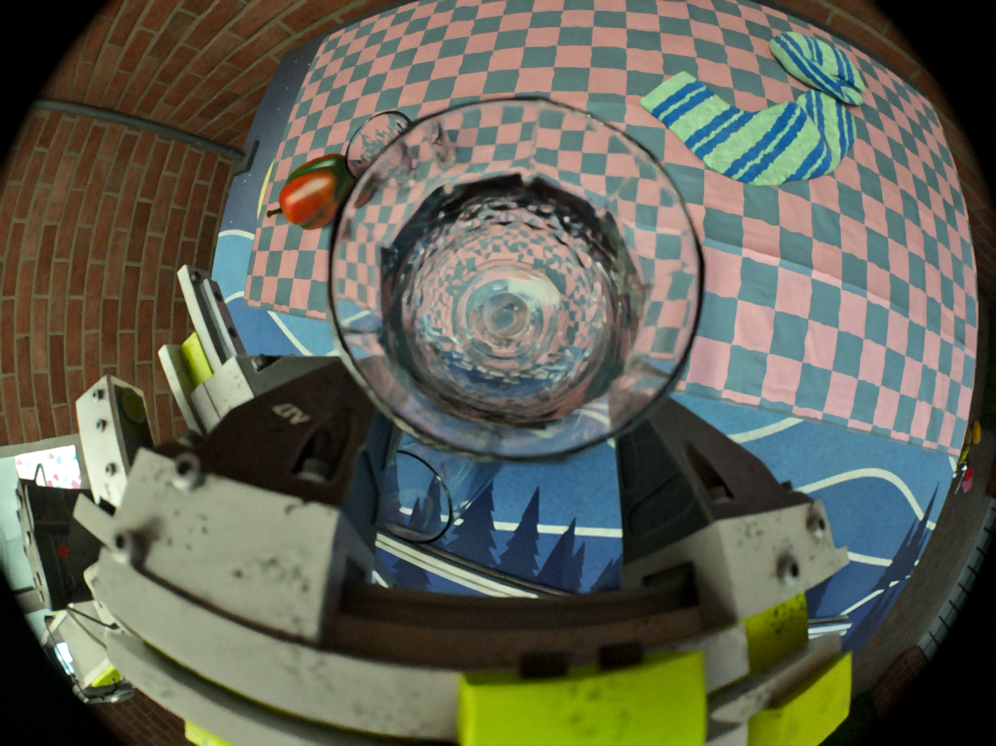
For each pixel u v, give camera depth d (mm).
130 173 556
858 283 181
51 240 334
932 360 139
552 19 256
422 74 314
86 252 487
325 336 375
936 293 129
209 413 107
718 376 241
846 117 148
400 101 326
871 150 146
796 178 193
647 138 244
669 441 74
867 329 181
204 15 240
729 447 75
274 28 371
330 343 373
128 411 74
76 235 430
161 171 673
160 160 649
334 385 72
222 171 918
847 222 179
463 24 291
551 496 295
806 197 195
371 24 341
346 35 359
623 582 76
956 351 115
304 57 396
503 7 272
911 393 156
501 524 314
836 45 121
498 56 282
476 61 291
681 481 65
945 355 127
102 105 301
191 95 502
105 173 459
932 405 139
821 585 195
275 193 406
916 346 151
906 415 159
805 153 175
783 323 217
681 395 253
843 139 158
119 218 577
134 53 212
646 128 243
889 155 134
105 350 625
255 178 429
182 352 114
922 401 148
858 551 178
